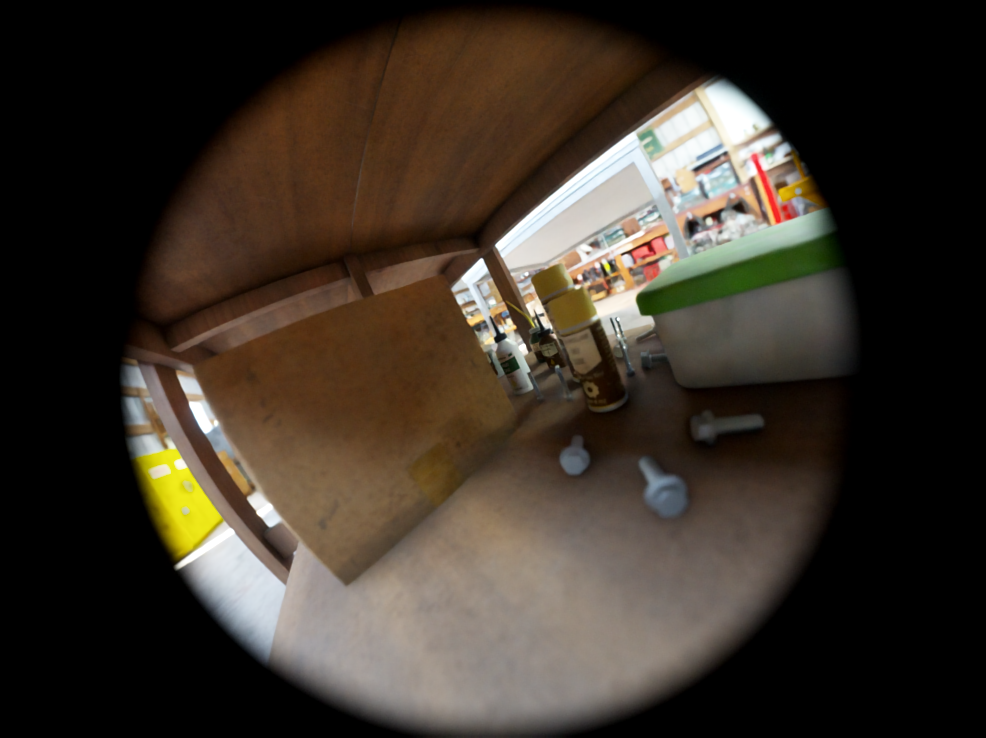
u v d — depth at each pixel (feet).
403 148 1.076
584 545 0.390
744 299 0.409
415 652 0.279
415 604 0.391
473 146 1.311
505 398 1.055
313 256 1.588
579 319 0.745
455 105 0.910
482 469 0.873
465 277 5.669
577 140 1.521
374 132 0.869
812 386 0.332
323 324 0.613
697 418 0.438
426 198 1.704
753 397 0.447
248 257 1.107
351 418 0.626
